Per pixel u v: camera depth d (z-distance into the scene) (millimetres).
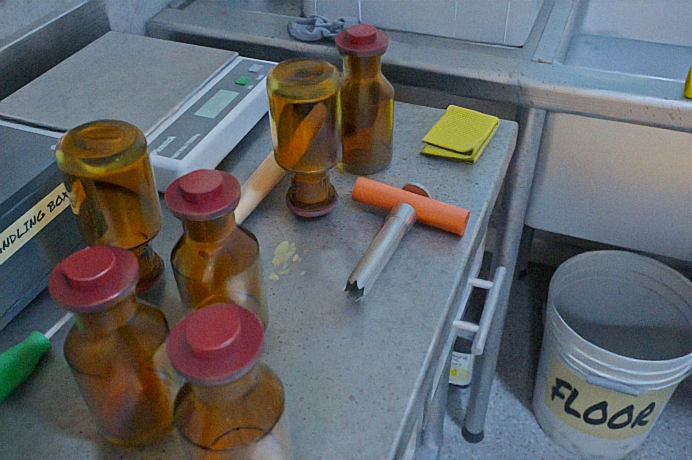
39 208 589
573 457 1471
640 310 1481
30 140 621
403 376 542
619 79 890
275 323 588
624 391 1257
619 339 1555
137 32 1101
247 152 796
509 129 822
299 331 581
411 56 957
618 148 967
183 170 692
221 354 368
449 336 771
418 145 800
